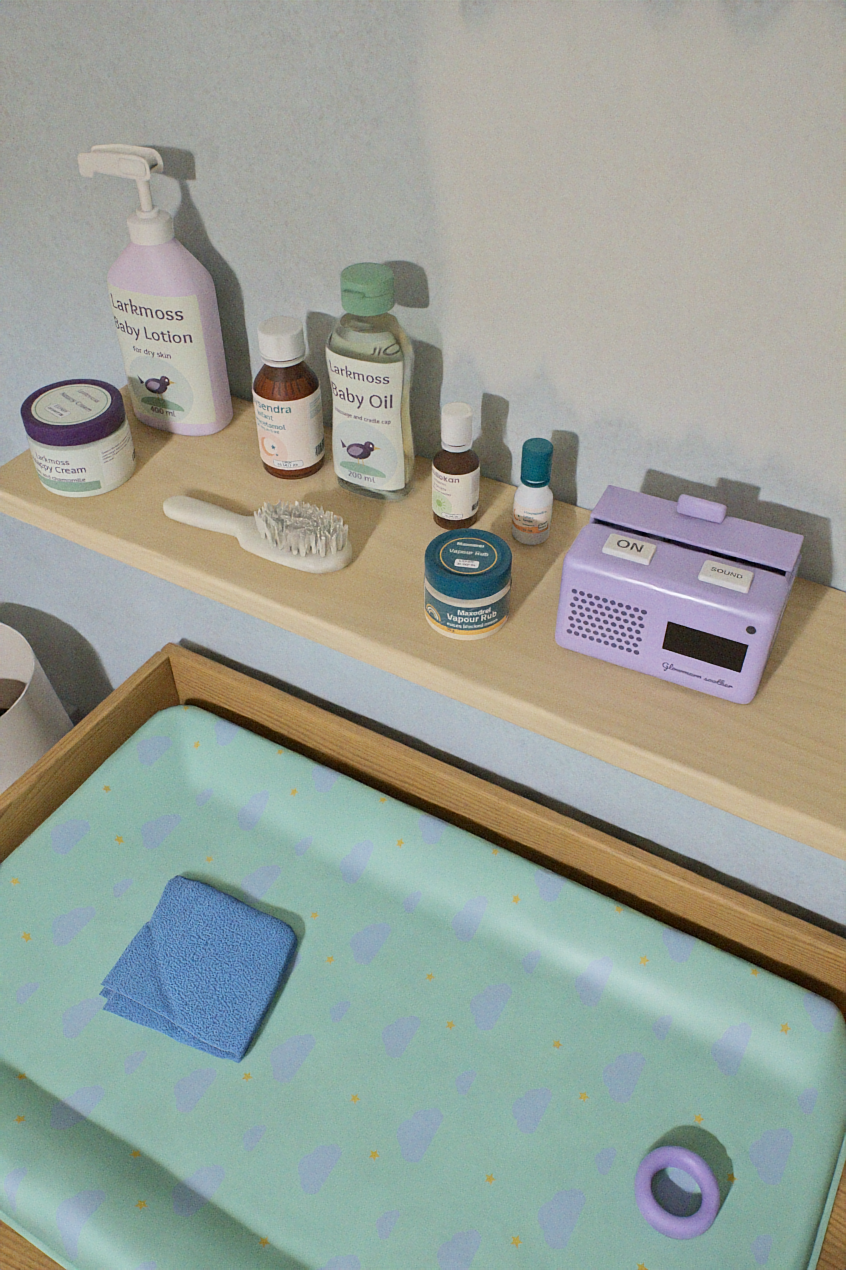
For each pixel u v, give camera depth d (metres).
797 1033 0.846
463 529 0.668
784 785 0.578
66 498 0.777
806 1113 0.823
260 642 1.088
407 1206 0.778
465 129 0.641
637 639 0.619
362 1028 0.877
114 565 1.143
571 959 0.913
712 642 0.596
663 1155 0.781
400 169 0.680
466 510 0.734
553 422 0.737
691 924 0.934
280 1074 0.850
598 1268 0.746
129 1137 0.813
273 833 1.022
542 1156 0.802
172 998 0.881
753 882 0.920
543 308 0.688
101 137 0.792
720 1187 0.786
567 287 0.670
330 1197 0.782
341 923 0.951
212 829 1.026
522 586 0.701
